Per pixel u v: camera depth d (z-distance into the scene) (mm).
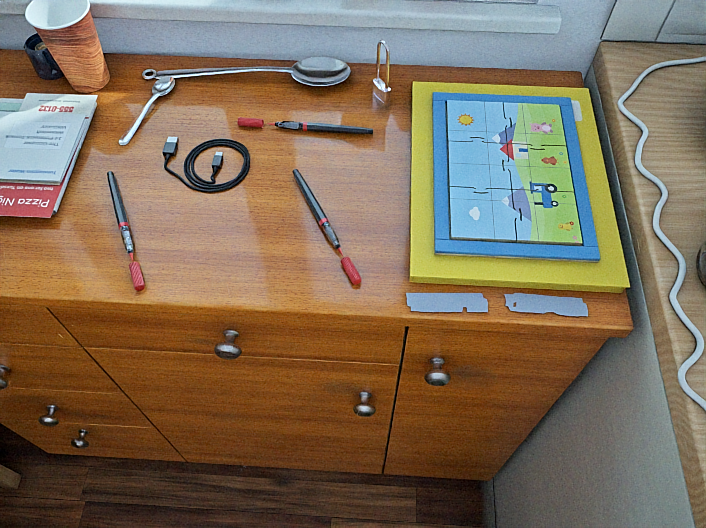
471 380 851
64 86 865
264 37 889
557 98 816
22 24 895
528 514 1101
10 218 741
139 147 802
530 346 746
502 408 940
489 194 726
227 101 848
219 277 696
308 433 1115
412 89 843
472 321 668
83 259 709
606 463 760
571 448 891
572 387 900
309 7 811
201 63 890
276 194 760
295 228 732
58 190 747
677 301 625
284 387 920
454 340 745
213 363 856
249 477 1412
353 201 753
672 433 601
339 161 788
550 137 774
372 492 1394
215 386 934
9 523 1361
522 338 729
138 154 796
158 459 1355
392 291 685
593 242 692
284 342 781
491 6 811
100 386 967
